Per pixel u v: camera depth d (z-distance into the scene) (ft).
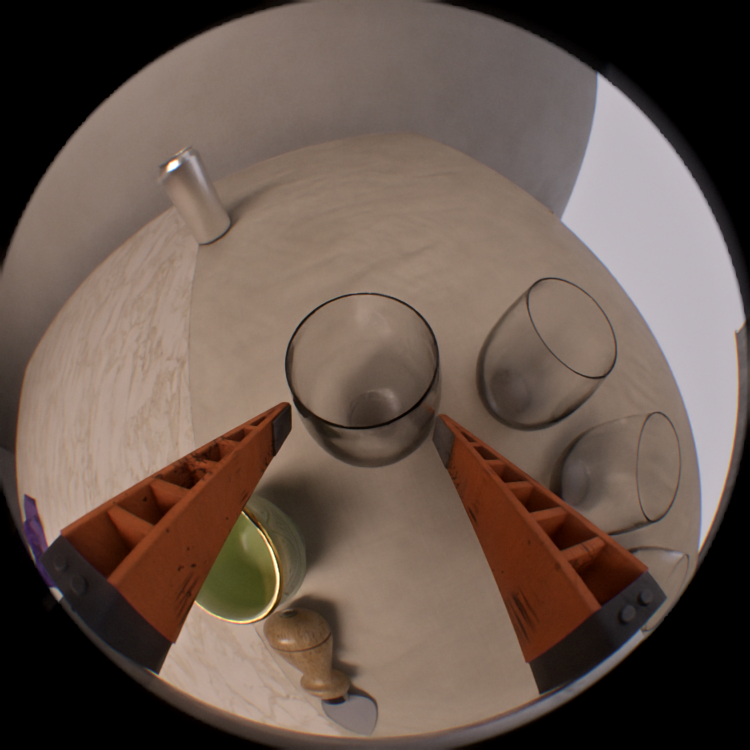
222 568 0.427
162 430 0.693
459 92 1.606
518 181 3.108
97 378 0.828
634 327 0.715
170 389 0.753
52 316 1.617
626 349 0.679
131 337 0.893
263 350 0.781
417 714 0.245
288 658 0.300
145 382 0.778
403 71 1.316
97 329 0.989
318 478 0.617
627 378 0.634
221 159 1.746
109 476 0.626
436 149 1.445
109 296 1.109
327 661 0.330
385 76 1.371
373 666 0.379
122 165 1.051
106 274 1.284
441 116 1.965
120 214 1.525
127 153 0.973
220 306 0.883
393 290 0.834
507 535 0.166
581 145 2.188
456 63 1.156
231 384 0.742
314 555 0.537
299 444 0.656
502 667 0.314
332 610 0.470
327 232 1.000
